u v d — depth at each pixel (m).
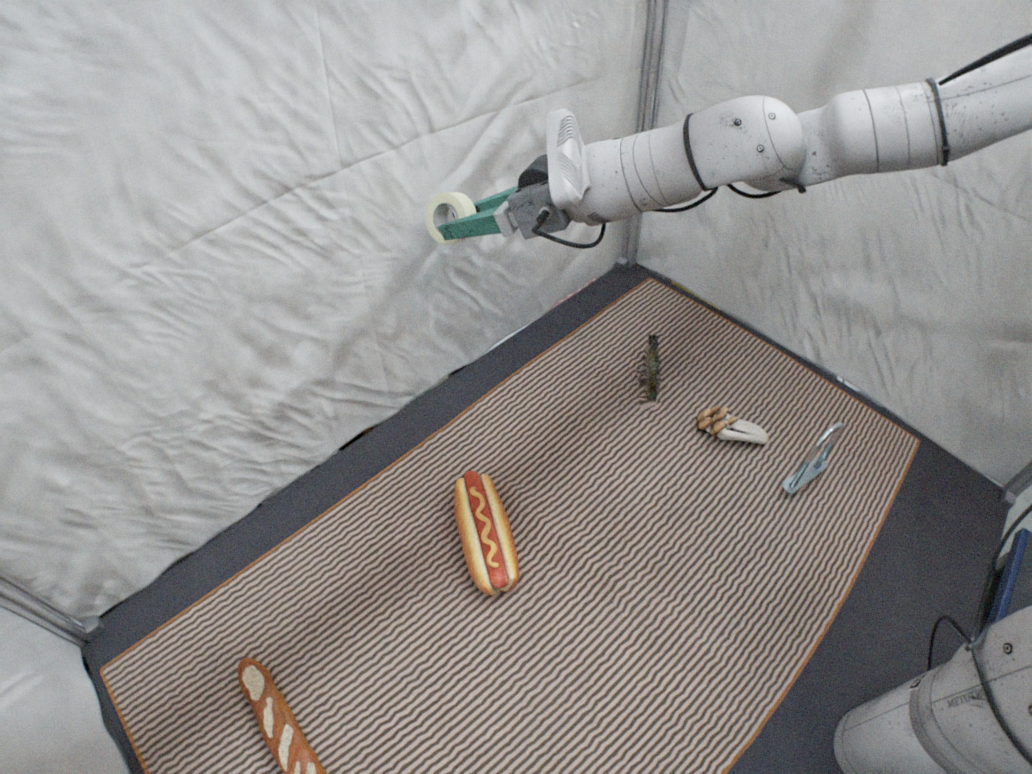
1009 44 0.285
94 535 0.506
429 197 0.643
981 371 0.634
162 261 0.445
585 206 0.499
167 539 0.599
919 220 0.619
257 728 0.491
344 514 0.683
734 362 0.862
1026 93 0.300
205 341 0.521
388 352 0.724
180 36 0.351
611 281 1.004
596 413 0.795
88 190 0.361
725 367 0.855
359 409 0.747
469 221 0.557
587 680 0.542
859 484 0.697
